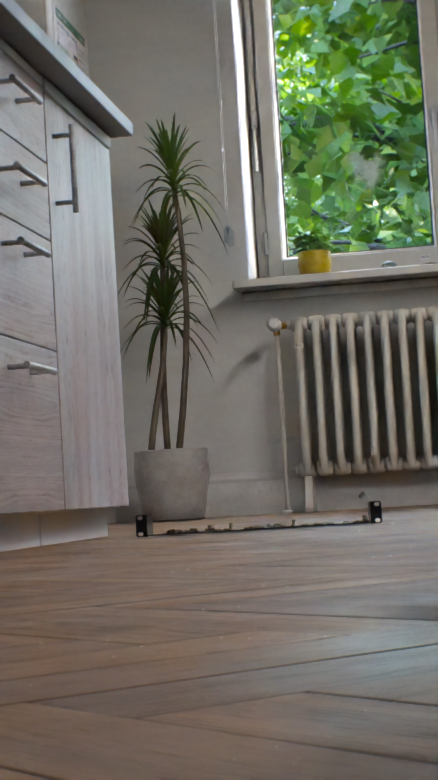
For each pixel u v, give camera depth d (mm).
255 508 5509
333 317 5403
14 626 906
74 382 2945
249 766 390
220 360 5574
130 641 762
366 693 515
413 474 5423
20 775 398
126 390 5625
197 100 5647
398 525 2751
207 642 733
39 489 2658
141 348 5626
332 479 5469
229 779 373
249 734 444
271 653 664
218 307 5587
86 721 489
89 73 5721
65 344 2899
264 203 5826
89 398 3052
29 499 2595
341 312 5512
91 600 1111
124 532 3656
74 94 3016
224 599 1039
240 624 829
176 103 5659
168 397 5598
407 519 3196
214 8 5657
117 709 515
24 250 2672
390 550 1676
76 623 901
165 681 585
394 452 5310
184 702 523
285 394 5528
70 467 2872
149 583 1300
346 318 5394
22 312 2633
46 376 2754
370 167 5779
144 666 642
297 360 5383
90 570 1635
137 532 3034
